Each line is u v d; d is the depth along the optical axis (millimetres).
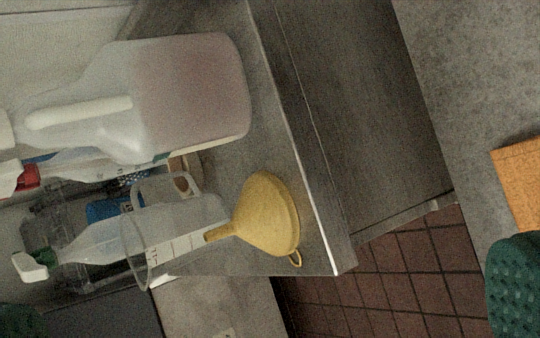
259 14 602
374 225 651
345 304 2093
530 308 83
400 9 416
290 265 669
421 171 698
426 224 1614
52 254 890
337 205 609
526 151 344
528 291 81
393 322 1870
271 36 605
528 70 342
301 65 621
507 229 387
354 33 681
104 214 2045
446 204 715
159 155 580
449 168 417
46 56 759
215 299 2116
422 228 1633
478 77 374
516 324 89
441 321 1667
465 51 377
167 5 659
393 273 1804
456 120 399
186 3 672
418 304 1740
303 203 606
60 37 707
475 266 1495
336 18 668
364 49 685
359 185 634
